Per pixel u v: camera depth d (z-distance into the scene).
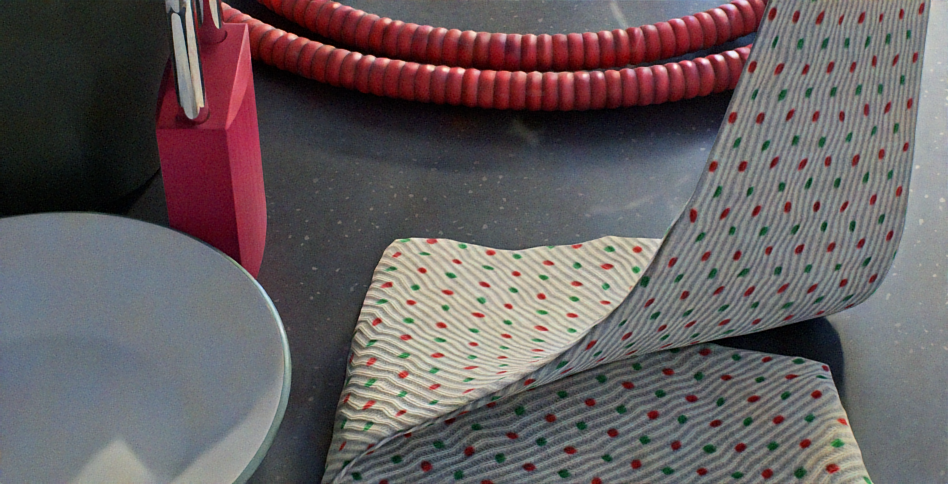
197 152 0.403
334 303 0.434
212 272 0.409
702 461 0.389
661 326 0.381
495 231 0.453
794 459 0.379
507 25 0.518
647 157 0.474
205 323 0.405
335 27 0.505
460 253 0.434
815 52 0.360
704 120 0.485
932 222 0.454
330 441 0.401
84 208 0.455
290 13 0.513
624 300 0.365
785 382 0.399
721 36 0.502
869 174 0.395
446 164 0.472
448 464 0.391
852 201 0.394
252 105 0.425
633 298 0.365
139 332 0.412
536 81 0.480
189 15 0.383
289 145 0.478
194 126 0.400
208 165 0.406
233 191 0.411
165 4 0.382
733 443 0.390
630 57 0.496
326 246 0.449
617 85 0.480
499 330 0.409
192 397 0.398
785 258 0.388
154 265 0.415
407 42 0.497
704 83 0.484
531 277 0.431
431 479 0.388
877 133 0.393
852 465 0.373
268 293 0.437
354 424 0.380
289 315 0.431
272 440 0.369
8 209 0.453
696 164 0.471
